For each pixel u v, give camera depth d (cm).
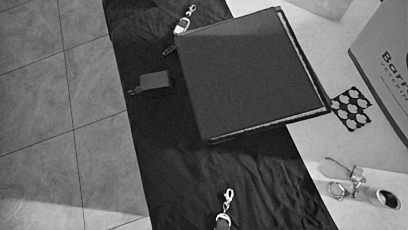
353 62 60.7
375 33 50.2
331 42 63.8
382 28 48.0
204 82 65.4
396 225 50.0
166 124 64.2
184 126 63.2
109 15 80.1
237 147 59.1
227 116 61.2
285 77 62.0
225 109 61.9
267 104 60.5
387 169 52.7
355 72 60.2
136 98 68.2
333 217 51.5
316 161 55.2
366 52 54.8
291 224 52.1
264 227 52.8
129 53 73.7
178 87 67.1
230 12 72.2
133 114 66.8
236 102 62.0
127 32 76.6
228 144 59.7
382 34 48.5
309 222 51.7
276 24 67.4
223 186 56.8
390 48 47.7
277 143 57.8
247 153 58.3
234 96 62.6
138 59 72.5
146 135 64.2
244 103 61.6
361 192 52.1
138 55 73.0
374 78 55.0
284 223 52.4
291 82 61.3
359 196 51.9
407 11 41.7
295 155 56.3
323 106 57.7
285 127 58.7
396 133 54.5
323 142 56.2
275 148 57.5
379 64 52.0
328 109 57.3
